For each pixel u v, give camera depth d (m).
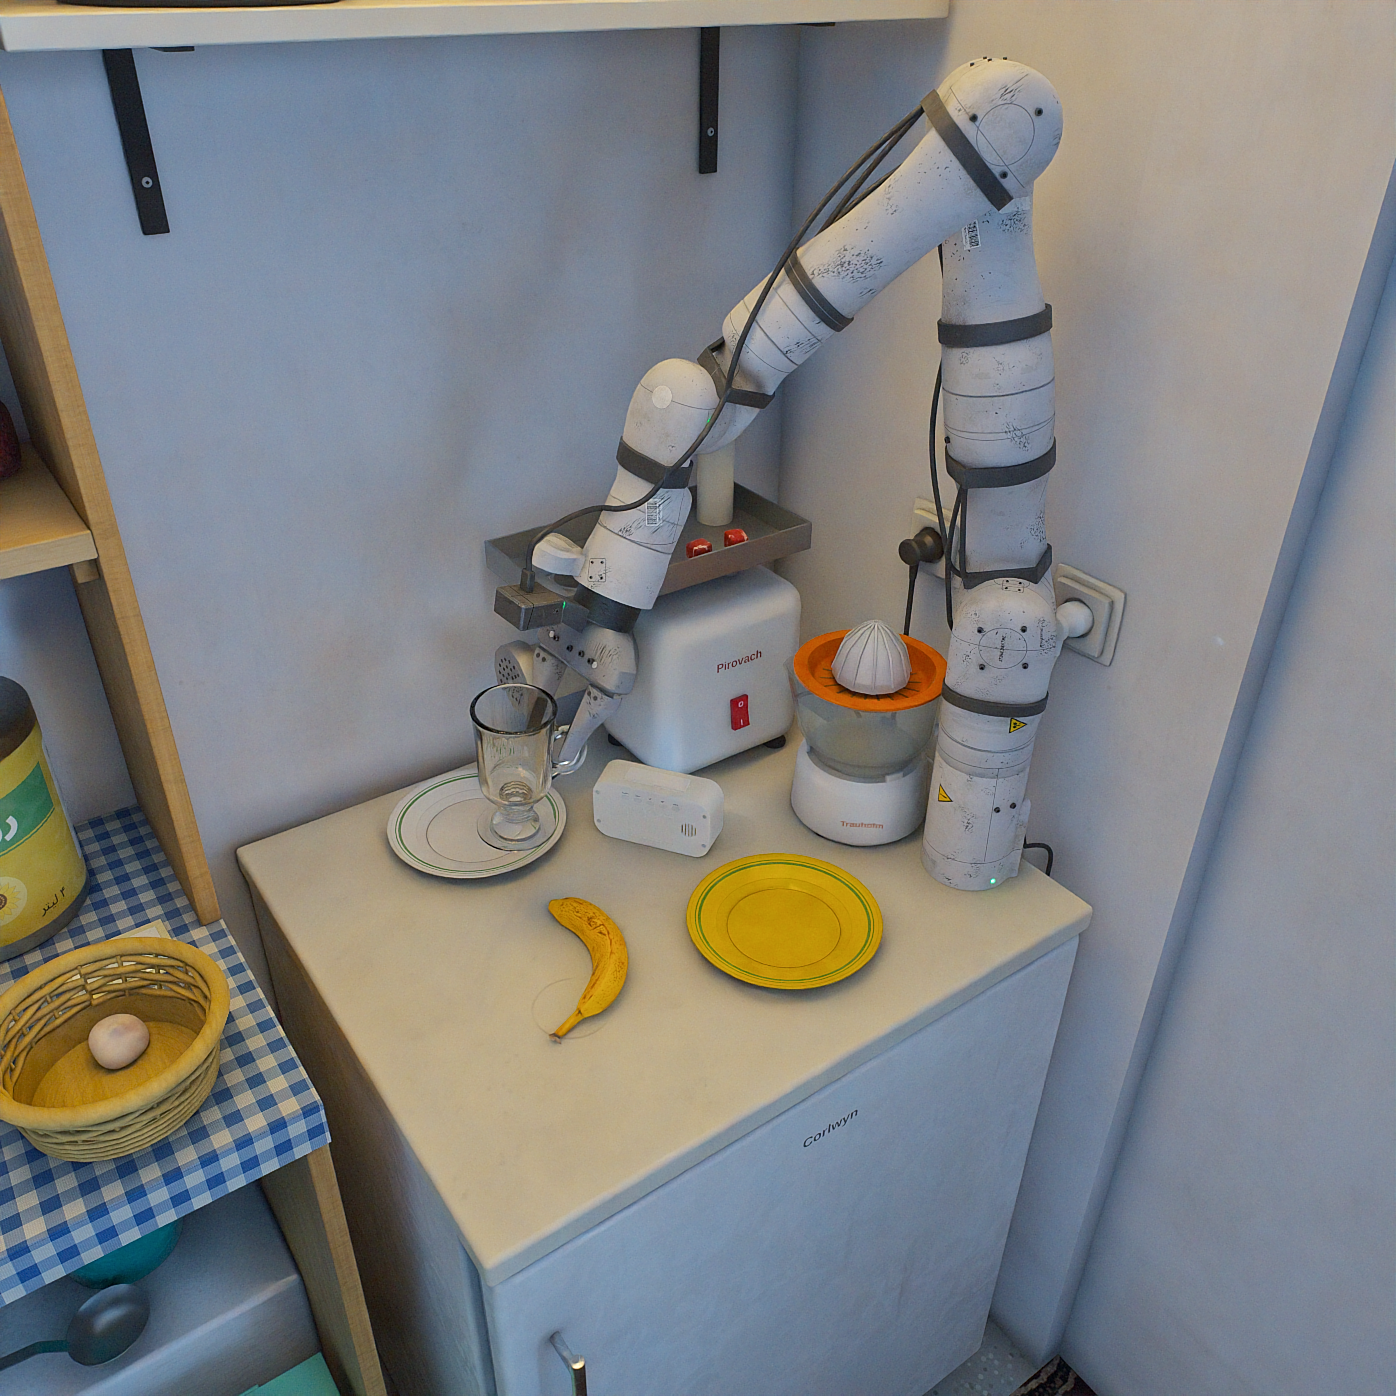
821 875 1.228
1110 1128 1.389
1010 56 1.067
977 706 1.114
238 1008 0.983
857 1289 1.297
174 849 1.055
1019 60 1.061
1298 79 0.876
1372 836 1.052
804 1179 1.112
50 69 0.909
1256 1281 1.326
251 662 1.220
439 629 1.333
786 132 1.309
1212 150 0.944
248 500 1.144
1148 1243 1.453
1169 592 1.100
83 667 1.123
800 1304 1.229
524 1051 1.050
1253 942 1.191
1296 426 0.955
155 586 1.129
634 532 1.014
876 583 1.434
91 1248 0.838
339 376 1.142
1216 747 1.109
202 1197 0.877
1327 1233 1.225
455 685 1.380
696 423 0.978
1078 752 1.251
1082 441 1.128
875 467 1.374
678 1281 1.059
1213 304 0.981
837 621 1.519
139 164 0.964
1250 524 1.013
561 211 1.198
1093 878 1.288
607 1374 1.059
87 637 1.113
